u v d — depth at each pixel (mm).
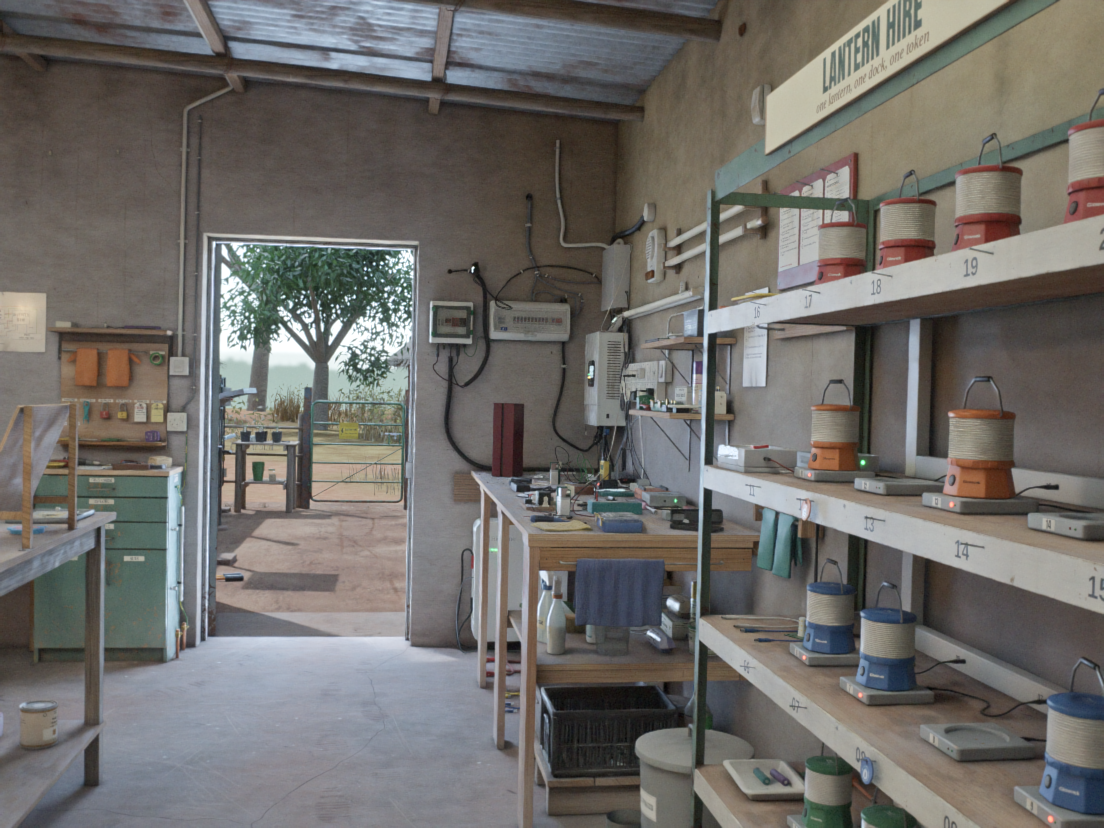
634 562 3078
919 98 2290
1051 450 1799
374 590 6923
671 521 3404
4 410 5133
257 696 4480
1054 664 1775
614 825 2935
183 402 5249
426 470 5422
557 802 3293
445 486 5437
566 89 4983
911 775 1440
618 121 5479
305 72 4683
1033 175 1864
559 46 4418
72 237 5160
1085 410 1709
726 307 2297
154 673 4783
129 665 4907
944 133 2180
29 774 2959
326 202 5325
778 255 3095
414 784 3526
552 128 5474
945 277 1372
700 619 2437
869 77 1607
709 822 2564
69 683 4581
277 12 4258
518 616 3843
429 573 5436
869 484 1802
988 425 1502
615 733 3299
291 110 5291
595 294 5523
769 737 3113
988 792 1377
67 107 5144
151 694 4459
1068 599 1104
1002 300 1804
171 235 5225
